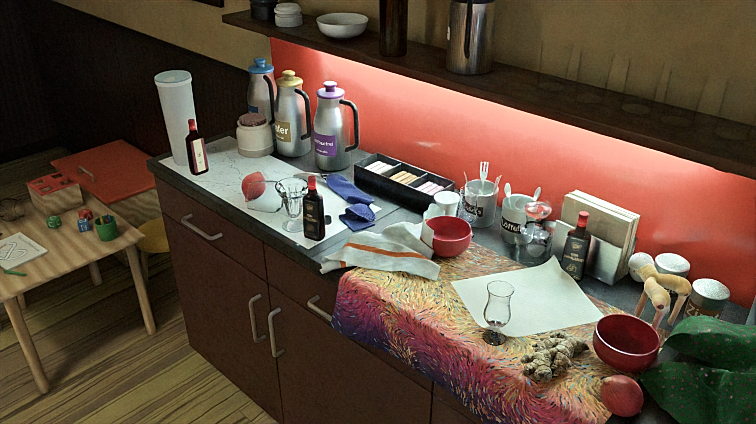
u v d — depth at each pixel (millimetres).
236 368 2160
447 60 1512
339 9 1908
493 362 1224
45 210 2480
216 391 2365
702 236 1378
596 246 1429
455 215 1667
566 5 1402
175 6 2564
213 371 2454
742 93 1222
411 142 1897
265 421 2242
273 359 1919
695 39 1244
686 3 1230
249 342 1996
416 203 1735
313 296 1600
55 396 2344
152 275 2997
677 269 1339
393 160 1881
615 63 1375
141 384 2395
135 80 3084
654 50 1307
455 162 1803
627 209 1479
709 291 1265
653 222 1446
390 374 1488
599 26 1368
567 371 1205
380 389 1546
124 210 2932
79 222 2400
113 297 2854
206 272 2021
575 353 1248
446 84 1474
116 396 2344
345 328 1470
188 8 2501
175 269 2202
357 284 1439
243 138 1985
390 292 1416
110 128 3551
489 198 1610
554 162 1570
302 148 2018
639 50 1328
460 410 1348
